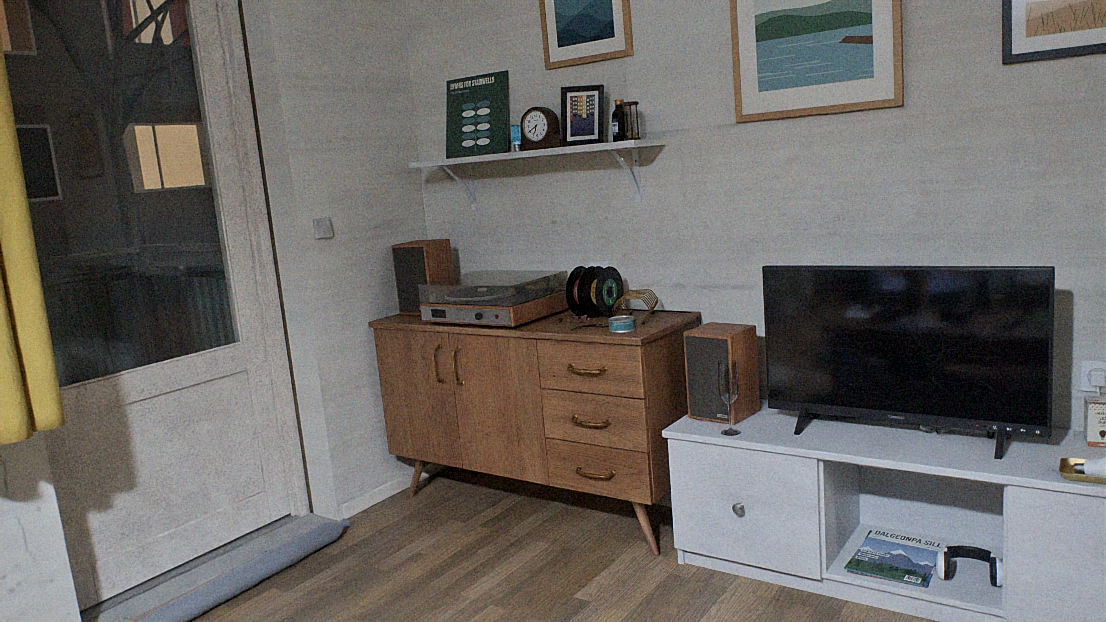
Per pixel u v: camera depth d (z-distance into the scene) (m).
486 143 3.142
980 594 2.116
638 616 2.300
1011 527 1.970
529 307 2.796
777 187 2.563
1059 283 2.167
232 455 3.012
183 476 2.856
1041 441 2.135
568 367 2.593
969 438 2.202
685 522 2.511
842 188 2.449
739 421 2.486
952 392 2.147
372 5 3.196
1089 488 1.847
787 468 2.282
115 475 2.662
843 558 2.364
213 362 2.927
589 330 2.626
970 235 2.271
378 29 3.225
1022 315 2.018
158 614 2.399
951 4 2.192
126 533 2.696
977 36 2.171
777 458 2.294
